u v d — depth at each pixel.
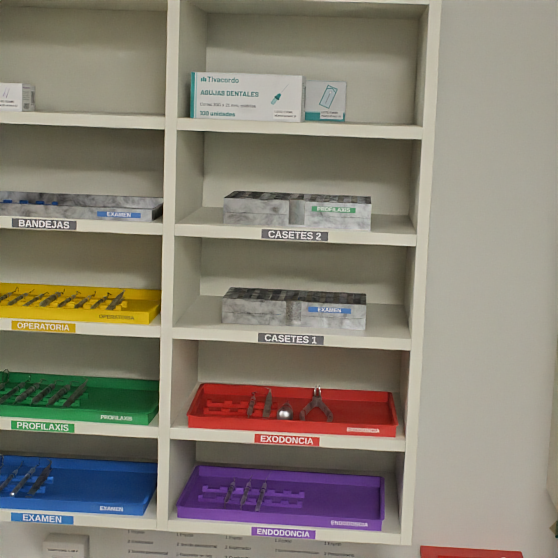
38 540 1.945
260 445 1.887
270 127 1.539
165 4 1.663
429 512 1.892
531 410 1.857
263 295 1.721
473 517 1.888
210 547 1.926
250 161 1.822
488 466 1.875
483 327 1.843
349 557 1.912
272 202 1.583
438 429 1.871
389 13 1.675
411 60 1.782
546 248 1.818
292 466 1.888
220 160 1.825
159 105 1.819
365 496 1.751
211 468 1.816
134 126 1.551
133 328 1.591
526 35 1.773
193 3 1.627
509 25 1.773
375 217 1.760
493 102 1.791
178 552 1.931
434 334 1.849
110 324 1.593
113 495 1.715
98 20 1.806
